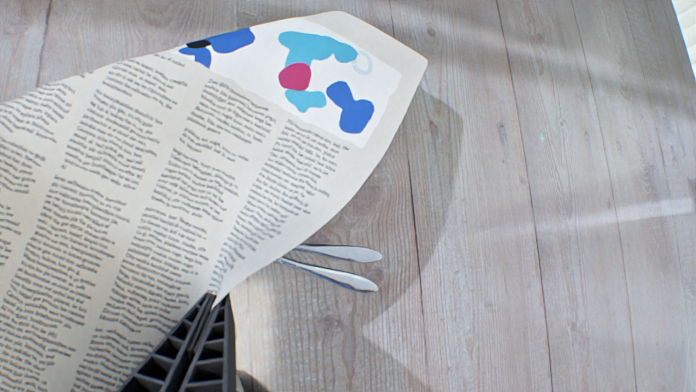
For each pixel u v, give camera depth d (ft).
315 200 0.636
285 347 0.716
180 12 0.749
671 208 1.292
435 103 0.949
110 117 0.606
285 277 0.739
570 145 1.119
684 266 1.270
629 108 1.288
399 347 0.801
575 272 1.037
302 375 0.718
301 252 0.759
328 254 0.774
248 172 0.688
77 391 0.569
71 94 0.585
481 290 0.905
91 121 0.596
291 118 0.691
